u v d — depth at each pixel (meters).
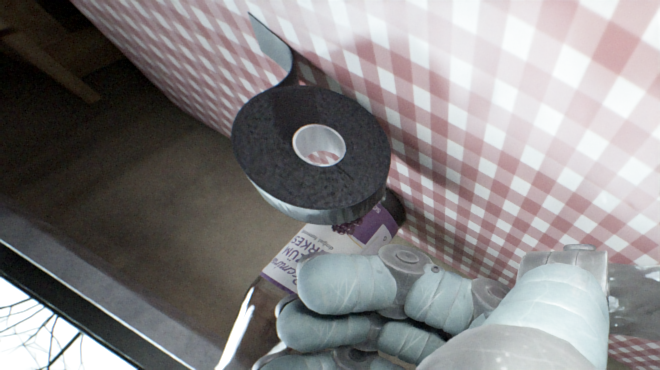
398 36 0.108
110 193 0.283
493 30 0.091
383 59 0.121
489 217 0.198
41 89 0.305
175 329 0.231
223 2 0.132
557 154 0.125
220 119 0.277
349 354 0.070
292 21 0.124
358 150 0.151
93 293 0.223
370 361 0.074
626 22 0.073
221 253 0.291
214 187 0.316
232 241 0.299
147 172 0.302
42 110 0.296
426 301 0.060
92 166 0.288
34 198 0.261
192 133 0.334
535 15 0.081
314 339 0.056
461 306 0.062
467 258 0.281
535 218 0.174
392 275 0.058
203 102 0.259
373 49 0.119
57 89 0.310
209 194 0.311
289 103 0.135
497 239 0.220
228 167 0.330
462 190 0.185
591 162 0.120
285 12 0.121
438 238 0.273
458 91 0.119
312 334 0.055
